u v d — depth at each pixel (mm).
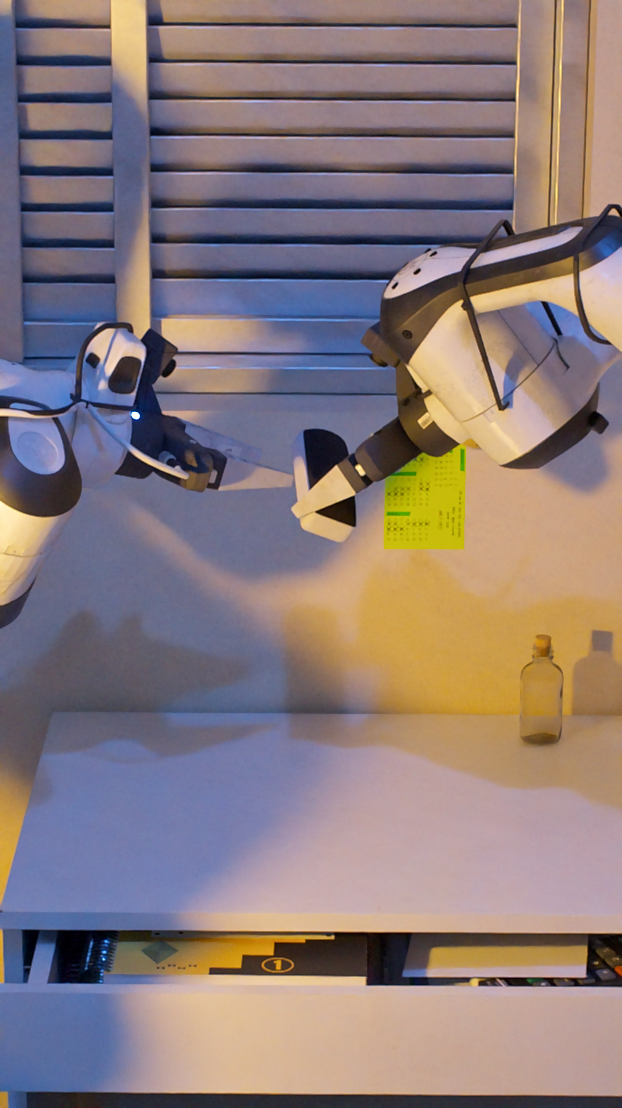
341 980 2162
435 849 2321
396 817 2386
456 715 2619
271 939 2223
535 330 2061
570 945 2279
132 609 2601
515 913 2203
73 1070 2140
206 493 2566
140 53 2530
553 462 2555
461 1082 2142
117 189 2568
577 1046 2132
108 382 2156
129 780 2461
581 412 2064
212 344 2637
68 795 2428
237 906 2212
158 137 2577
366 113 2574
